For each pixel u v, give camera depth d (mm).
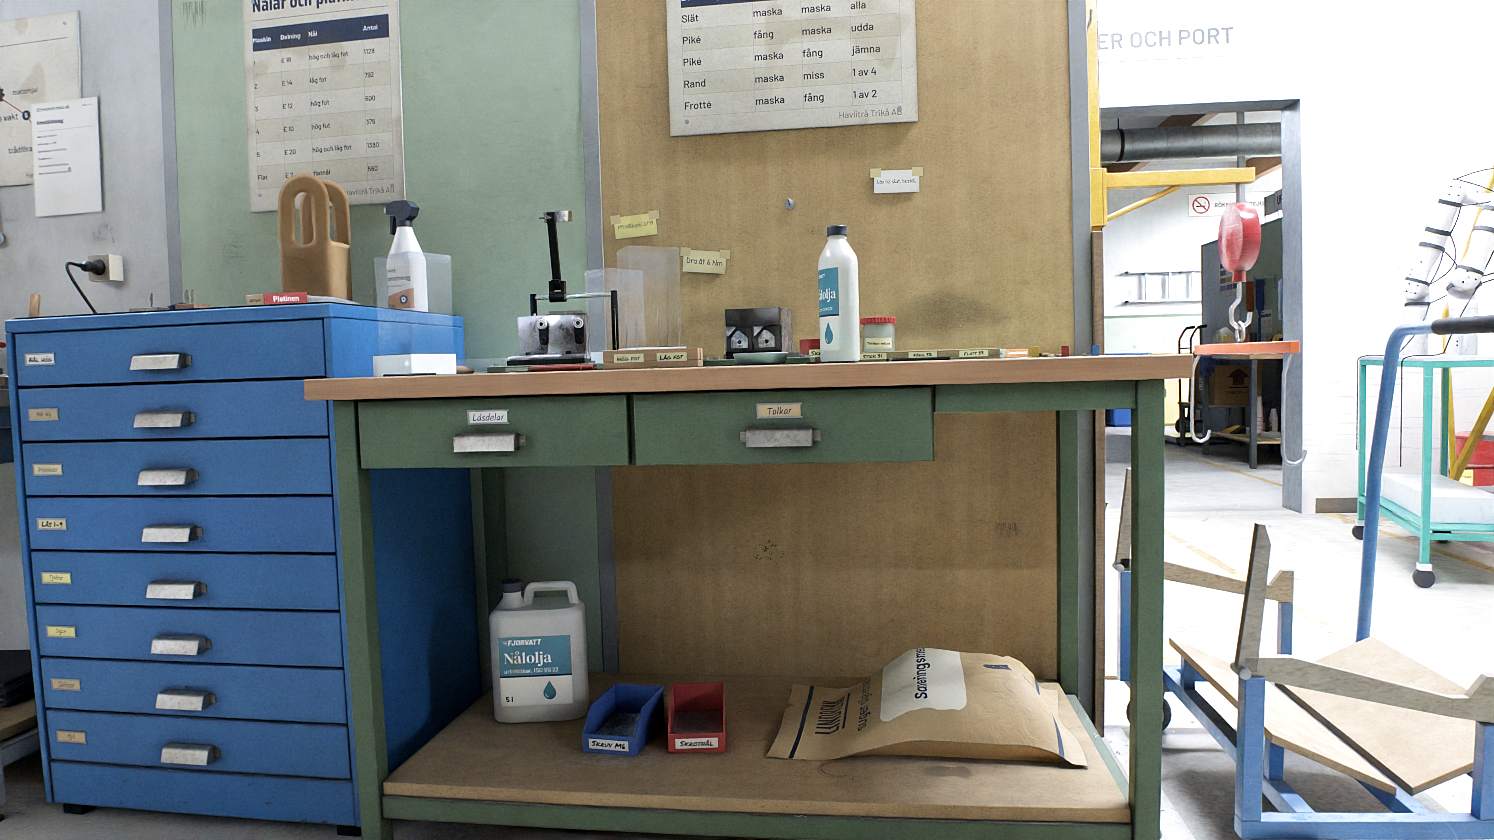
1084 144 1993
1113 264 11366
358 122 2214
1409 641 2674
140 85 2298
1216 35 4767
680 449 1472
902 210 2057
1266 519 4725
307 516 1689
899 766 1609
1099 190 2545
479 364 2216
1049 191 2011
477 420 1516
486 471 2143
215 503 1715
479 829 1761
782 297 2106
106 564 1757
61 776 1805
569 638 1854
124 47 2298
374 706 1583
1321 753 1470
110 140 2319
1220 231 2614
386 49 2192
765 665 2165
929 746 1636
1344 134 4715
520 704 1854
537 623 1848
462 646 2159
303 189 2061
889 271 2070
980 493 2073
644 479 2178
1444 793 1742
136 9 2287
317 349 1666
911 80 2030
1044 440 2046
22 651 2212
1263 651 2652
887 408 1424
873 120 2046
